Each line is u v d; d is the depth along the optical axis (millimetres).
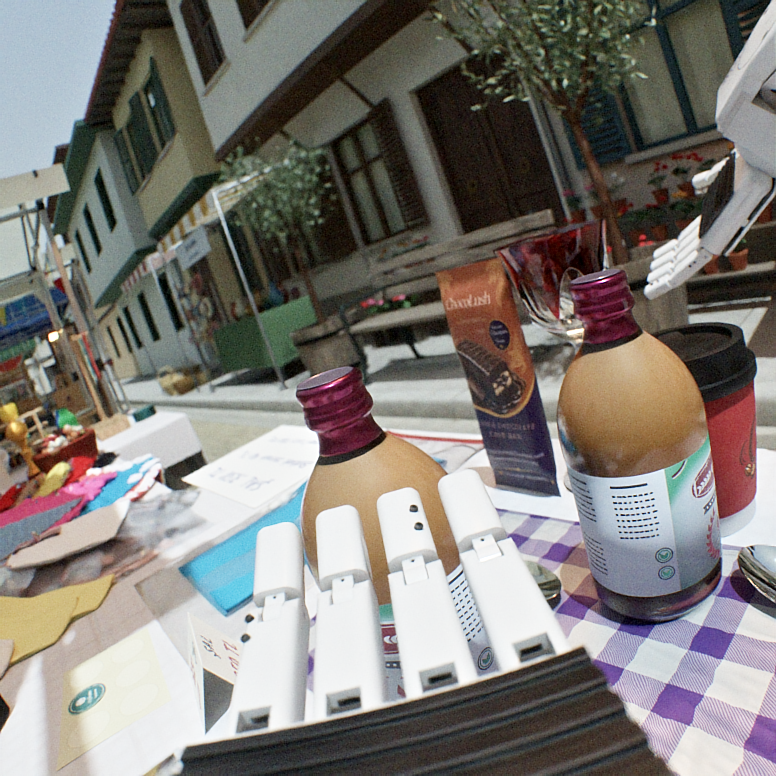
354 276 6596
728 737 184
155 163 8577
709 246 421
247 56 5473
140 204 9909
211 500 709
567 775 58
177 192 8291
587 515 261
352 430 215
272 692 105
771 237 3047
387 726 78
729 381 268
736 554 282
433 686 100
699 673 218
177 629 411
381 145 5354
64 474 1157
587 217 4059
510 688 78
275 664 114
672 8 2964
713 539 245
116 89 8607
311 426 216
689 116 3211
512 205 4648
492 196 4766
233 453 907
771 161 342
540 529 392
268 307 5839
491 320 399
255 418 4994
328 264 6898
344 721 79
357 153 5792
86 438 1334
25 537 788
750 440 287
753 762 172
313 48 4677
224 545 537
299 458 757
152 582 514
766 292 2900
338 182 6148
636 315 2273
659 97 3377
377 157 5598
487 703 77
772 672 202
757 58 295
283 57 5042
